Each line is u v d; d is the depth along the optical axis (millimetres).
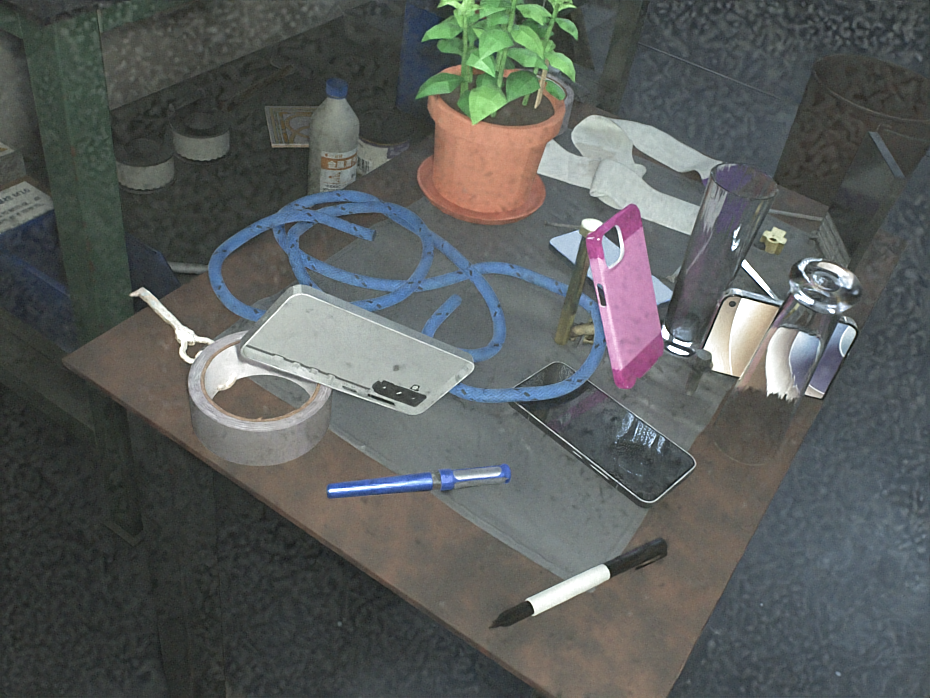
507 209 966
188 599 943
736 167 766
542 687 587
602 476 717
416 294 858
